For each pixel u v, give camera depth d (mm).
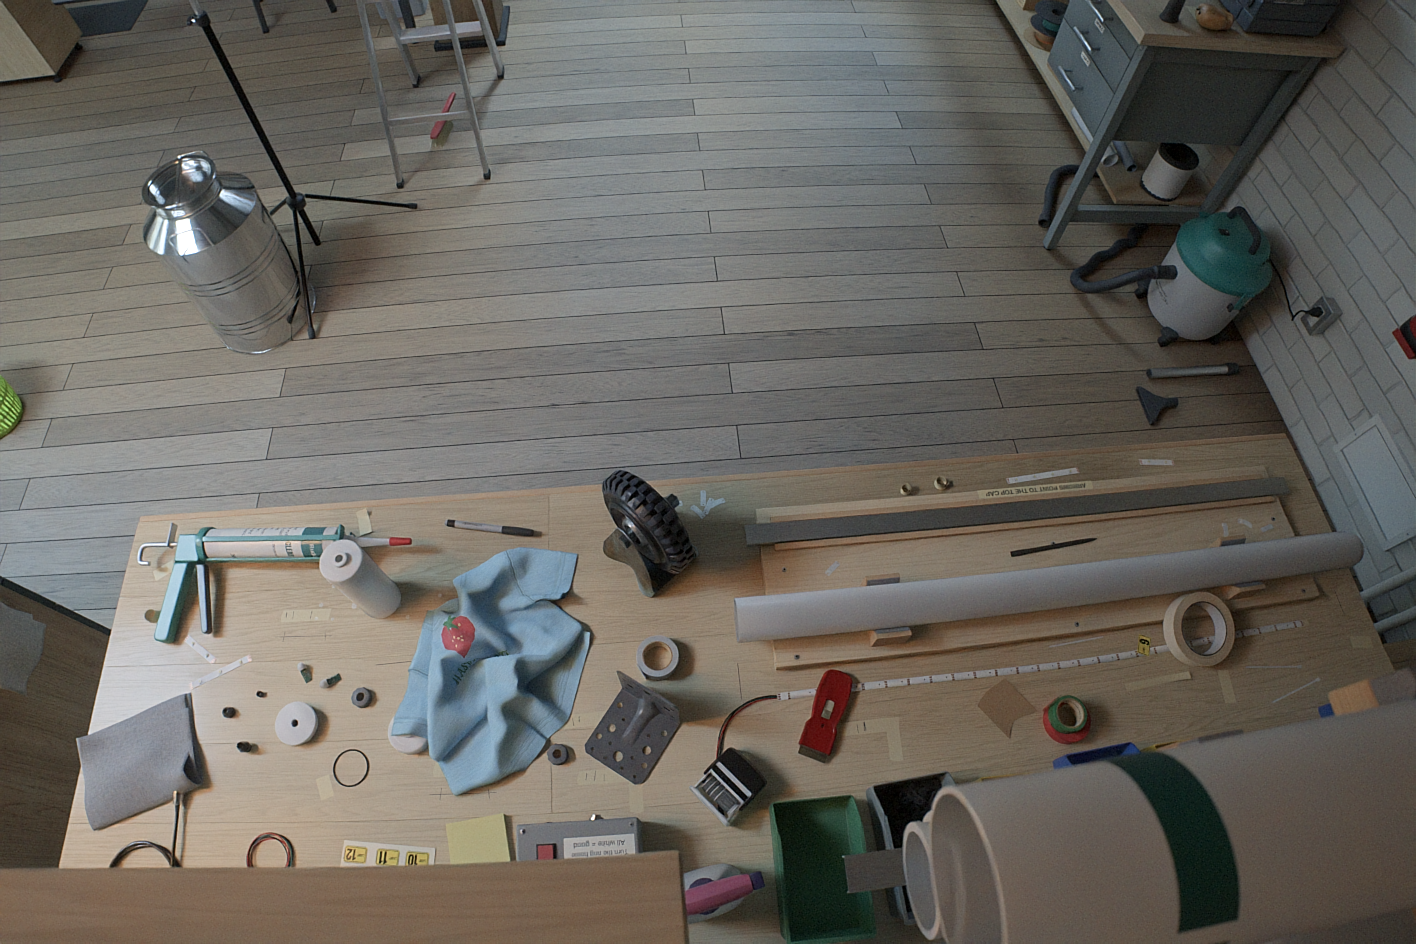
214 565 1095
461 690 1002
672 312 2498
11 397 2217
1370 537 2019
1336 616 1078
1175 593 1079
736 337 2452
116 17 3475
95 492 2141
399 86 3113
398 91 3095
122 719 976
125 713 980
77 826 903
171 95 3124
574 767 973
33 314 2488
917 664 1046
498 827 925
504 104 3040
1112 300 2577
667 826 939
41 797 1267
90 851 889
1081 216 2541
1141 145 2687
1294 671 1036
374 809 937
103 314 2487
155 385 2338
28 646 1200
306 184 2805
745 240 2664
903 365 2412
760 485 1179
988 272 2620
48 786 1287
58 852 1288
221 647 1033
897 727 1003
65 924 262
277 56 3254
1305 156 2135
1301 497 1183
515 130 2954
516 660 995
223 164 2875
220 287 2125
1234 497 1149
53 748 1312
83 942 259
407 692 1011
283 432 2256
